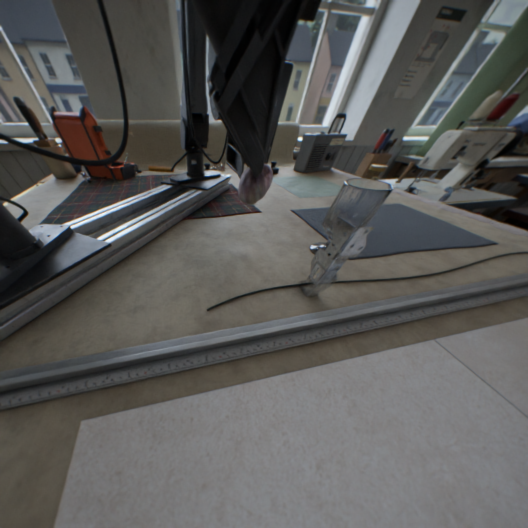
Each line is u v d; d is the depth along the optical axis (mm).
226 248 362
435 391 176
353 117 1236
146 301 258
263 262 329
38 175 1069
